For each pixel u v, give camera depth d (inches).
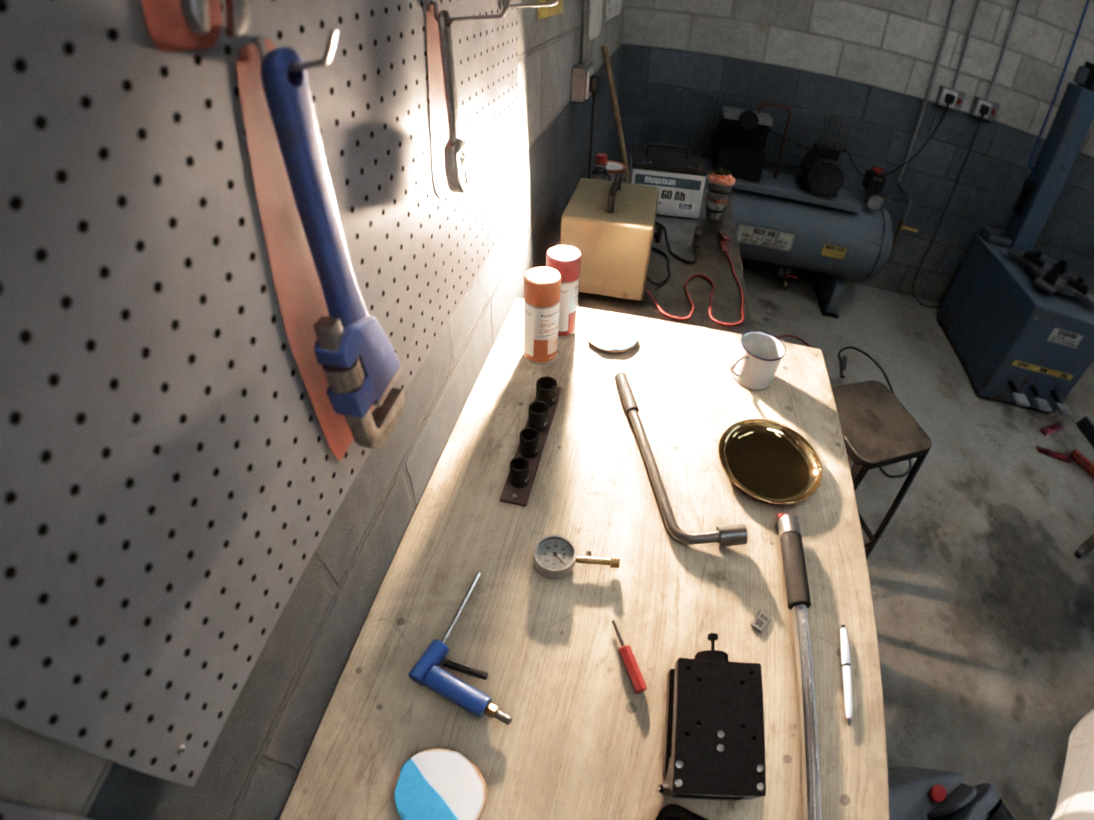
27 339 6.85
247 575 14.14
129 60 7.36
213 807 13.81
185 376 10.87
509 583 26.81
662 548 28.28
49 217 6.79
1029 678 49.29
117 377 8.96
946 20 73.79
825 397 37.10
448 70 19.59
